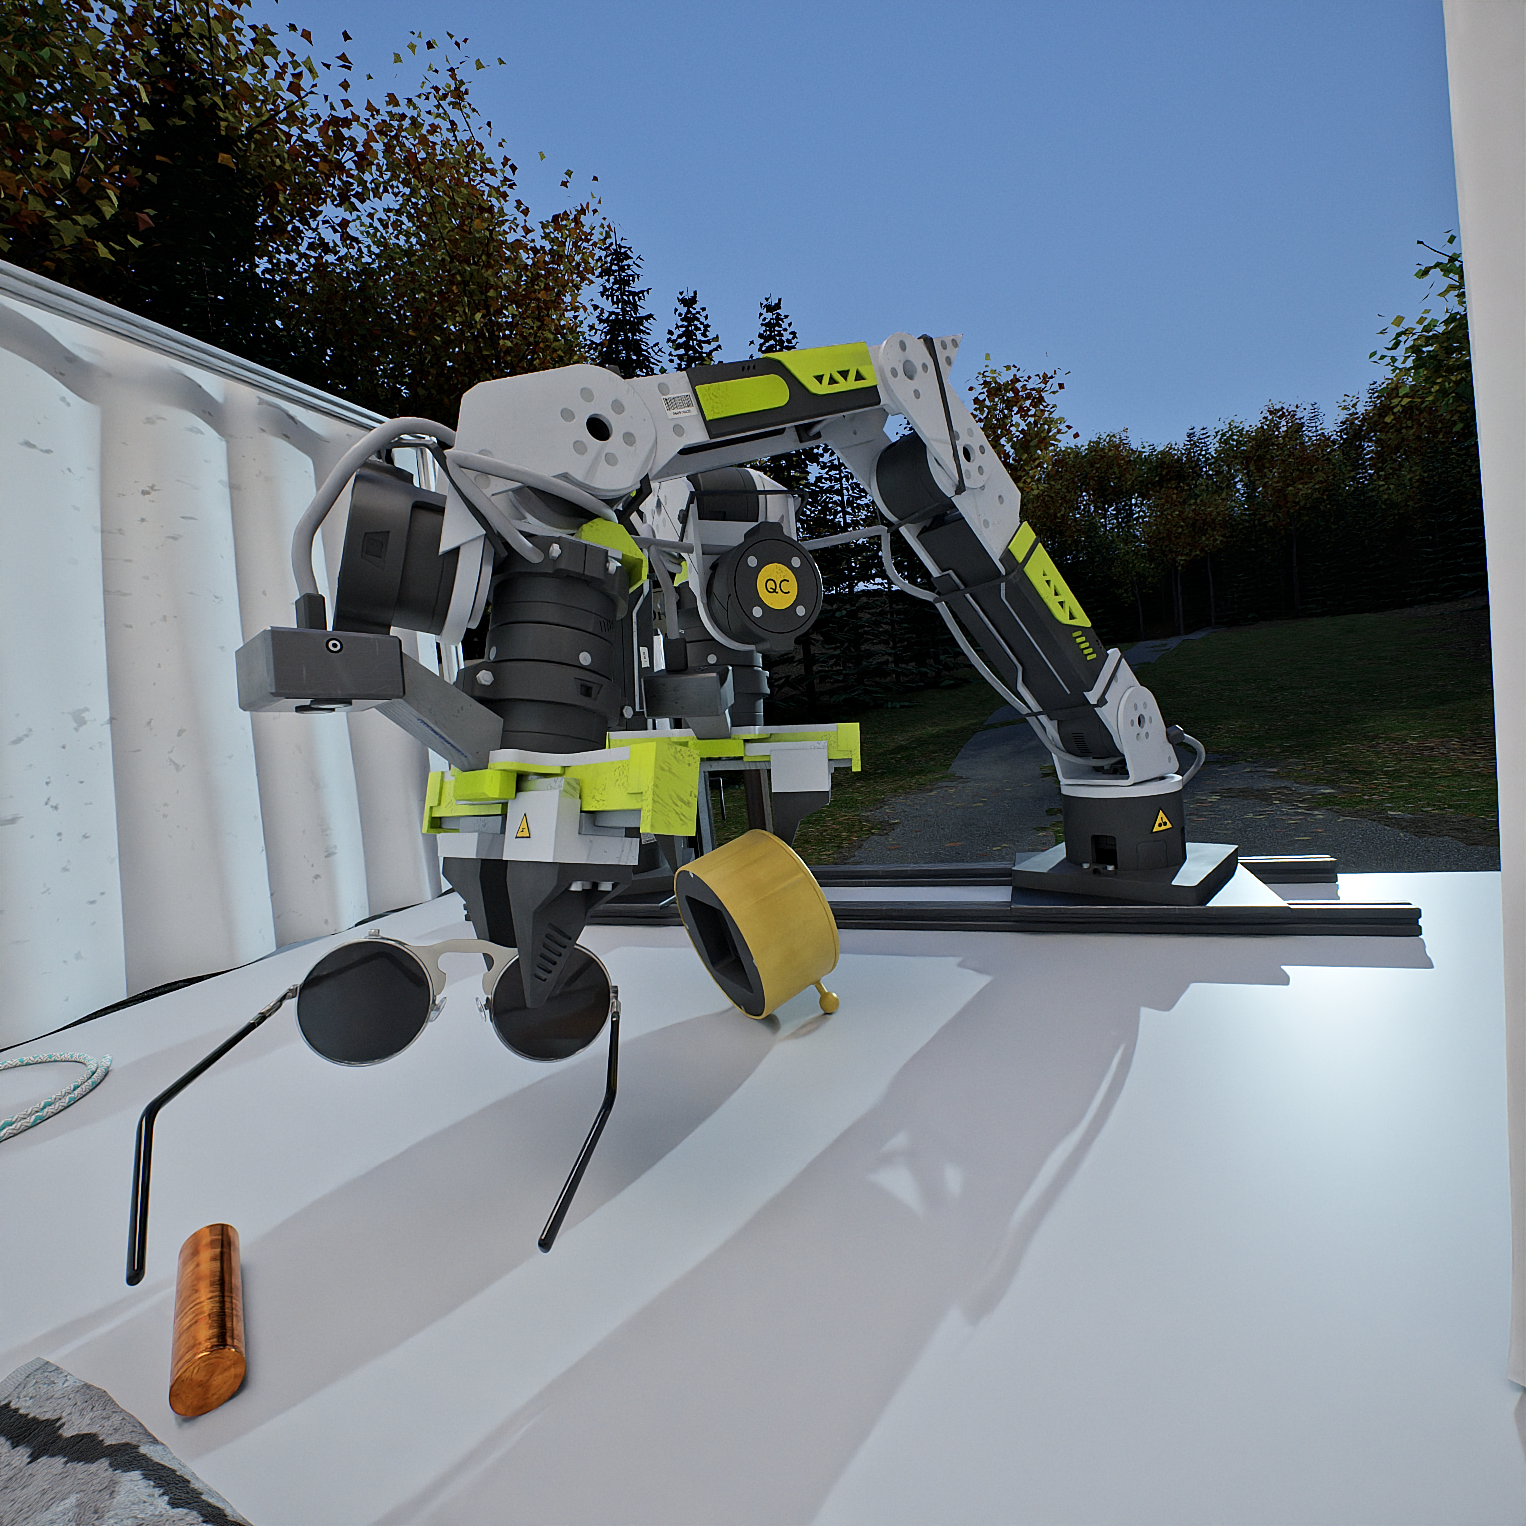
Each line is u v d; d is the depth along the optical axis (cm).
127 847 61.8
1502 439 15.1
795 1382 19.6
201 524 68.0
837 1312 21.8
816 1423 18.3
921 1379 19.3
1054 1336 20.1
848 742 44.6
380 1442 18.9
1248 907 47.4
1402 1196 23.7
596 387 29.5
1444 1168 24.8
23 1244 28.5
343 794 80.5
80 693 58.8
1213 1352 19.0
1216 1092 31.1
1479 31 14.5
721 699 35.7
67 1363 22.3
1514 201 14.5
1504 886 16.0
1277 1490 15.5
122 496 63.1
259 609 73.6
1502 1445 15.8
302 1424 19.6
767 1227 25.8
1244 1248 22.4
